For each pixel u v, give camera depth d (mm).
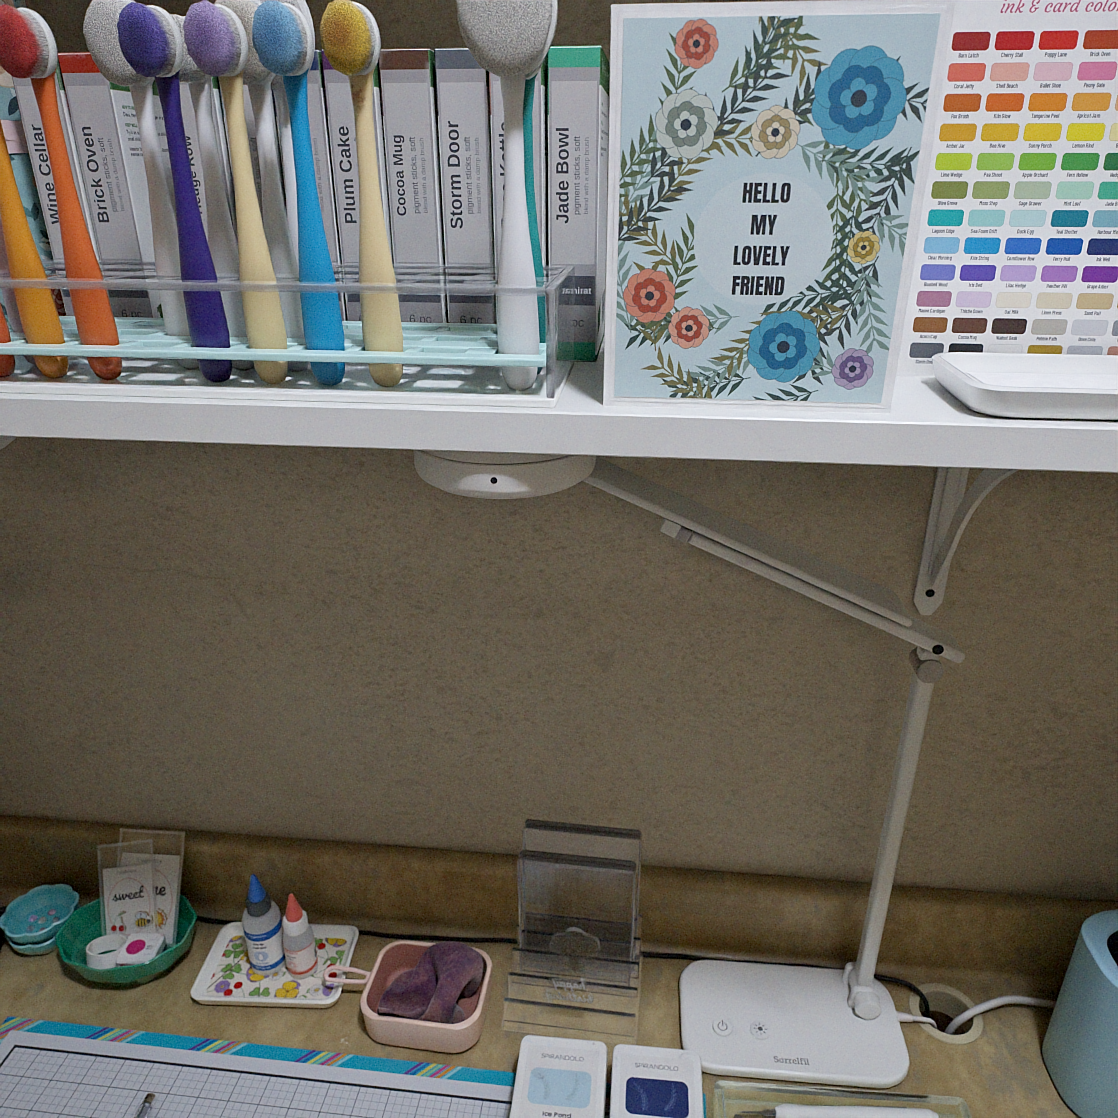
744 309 356
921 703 645
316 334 384
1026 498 646
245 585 749
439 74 416
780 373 365
